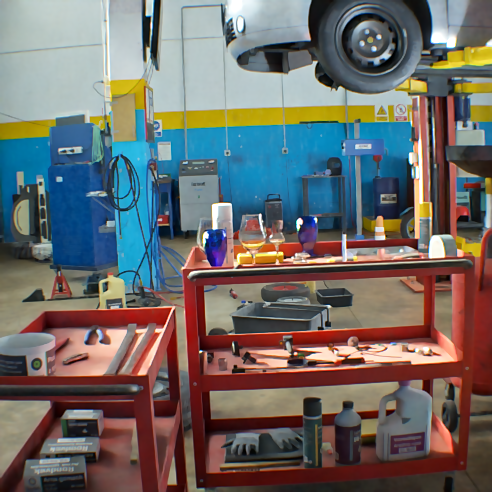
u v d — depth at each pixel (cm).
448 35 367.5
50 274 741.4
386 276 214.2
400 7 359.5
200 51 1039.4
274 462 230.3
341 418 229.3
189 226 1007.8
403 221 830.9
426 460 222.5
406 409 230.5
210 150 1059.0
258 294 597.5
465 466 222.8
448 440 242.7
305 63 493.0
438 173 594.1
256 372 232.1
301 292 558.5
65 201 674.7
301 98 1051.9
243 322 429.7
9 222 1065.9
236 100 1050.2
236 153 1060.5
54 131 677.5
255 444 244.9
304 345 265.4
